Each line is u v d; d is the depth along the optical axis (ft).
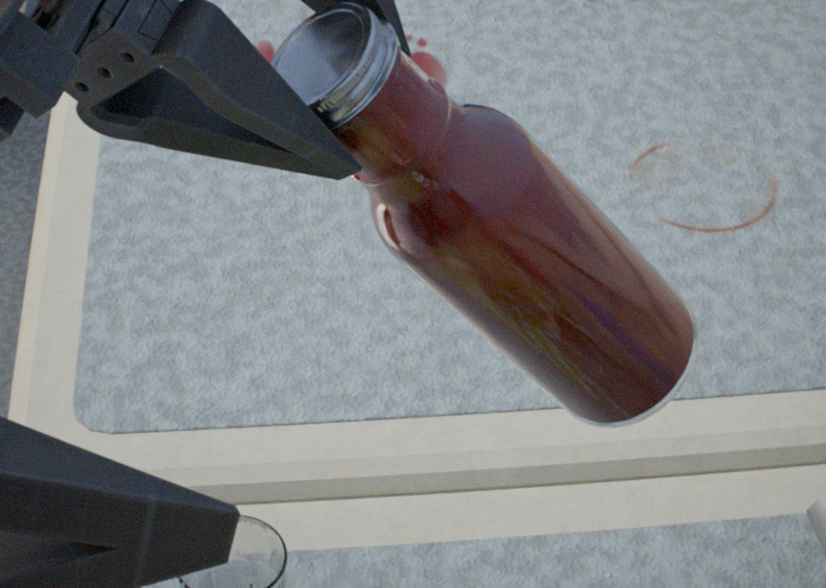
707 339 2.709
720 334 2.717
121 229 2.946
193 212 2.977
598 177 3.033
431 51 3.348
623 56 3.327
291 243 2.909
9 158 6.510
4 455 0.711
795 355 2.676
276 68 1.595
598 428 2.571
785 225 2.923
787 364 2.661
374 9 1.613
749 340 2.705
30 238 6.137
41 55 1.326
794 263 2.846
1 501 0.708
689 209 2.961
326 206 2.983
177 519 0.764
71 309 2.796
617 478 2.546
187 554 0.781
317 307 2.784
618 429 2.568
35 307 2.806
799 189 3.000
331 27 1.577
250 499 2.523
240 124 1.465
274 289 2.820
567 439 2.555
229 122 1.525
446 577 2.353
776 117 3.167
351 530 2.427
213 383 2.654
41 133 6.629
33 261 2.906
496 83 3.261
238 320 2.763
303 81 1.556
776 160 3.065
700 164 3.059
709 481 2.485
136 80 1.434
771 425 2.566
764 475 2.493
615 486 2.487
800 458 2.555
